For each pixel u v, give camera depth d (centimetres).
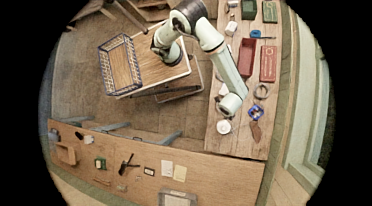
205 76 185.8
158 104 206.5
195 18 36.8
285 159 66.6
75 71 249.1
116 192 134.0
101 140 133.1
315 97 58.9
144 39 100.0
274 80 87.8
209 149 105.8
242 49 94.1
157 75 99.2
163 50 73.7
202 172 108.5
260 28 89.9
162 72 98.1
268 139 94.3
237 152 100.6
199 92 189.5
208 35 39.3
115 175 132.0
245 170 99.9
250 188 99.7
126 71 104.4
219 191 106.1
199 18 37.5
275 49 85.8
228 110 53.5
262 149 95.8
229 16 94.6
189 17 35.8
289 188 59.3
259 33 87.9
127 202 127.8
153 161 119.1
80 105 250.2
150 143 119.8
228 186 104.0
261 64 89.2
